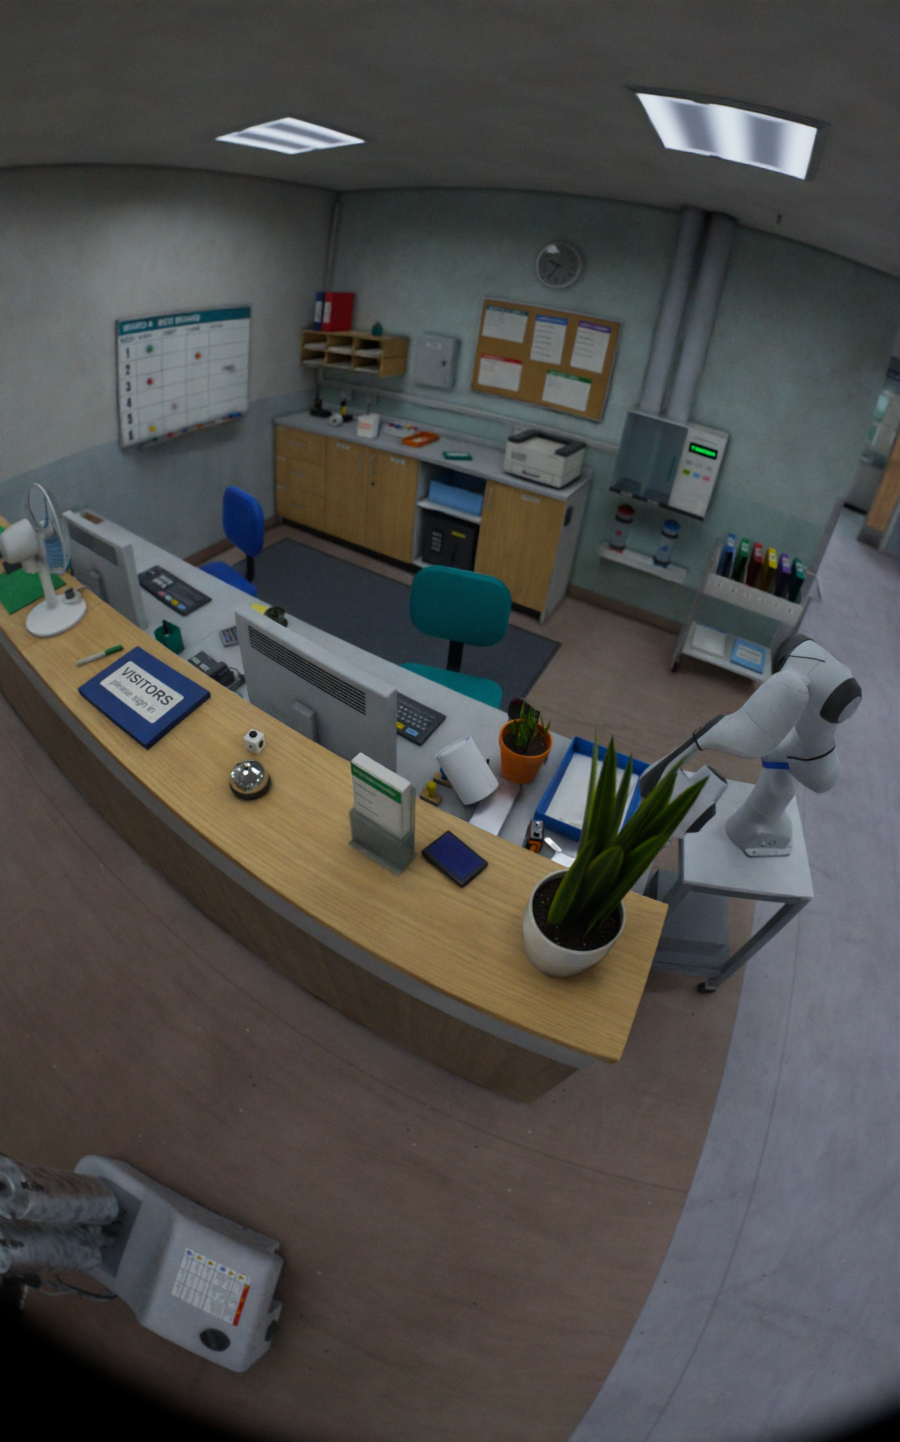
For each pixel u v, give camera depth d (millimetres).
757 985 1683
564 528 3315
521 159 2097
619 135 1531
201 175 2120
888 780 2786
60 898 1350
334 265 3486
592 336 3109
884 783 2760
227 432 3315
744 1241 788
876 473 7809
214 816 855
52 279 1639
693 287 2762
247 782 899
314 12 676
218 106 1202
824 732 1124
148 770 890
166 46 656
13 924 1158
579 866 615
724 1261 730
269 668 1298
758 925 1928
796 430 2905
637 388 3170
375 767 791
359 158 2216
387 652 3079
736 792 1567
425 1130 1115
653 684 3267
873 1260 589
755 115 1032
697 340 2739
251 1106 1030
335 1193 861
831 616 4552
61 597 1197
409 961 724
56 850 1503
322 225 3222
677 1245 804
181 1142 831
